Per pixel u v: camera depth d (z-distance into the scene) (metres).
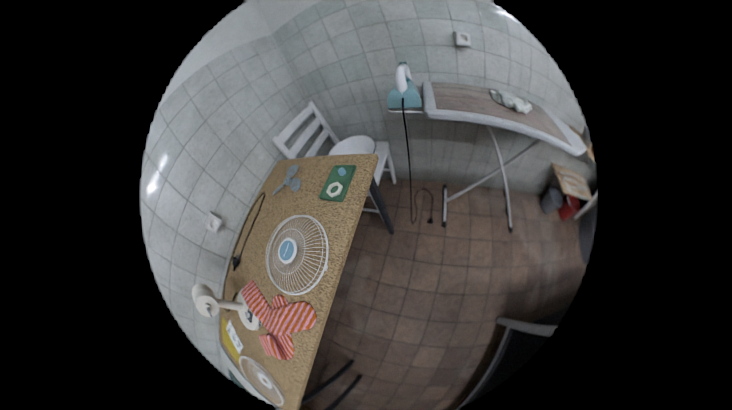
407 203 1.205
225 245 0.444
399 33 0.373
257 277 0.365
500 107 0.308
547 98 0.206
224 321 0.256
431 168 1.113
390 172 1.315
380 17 0.308
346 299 0.910
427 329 0.645
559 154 0.364
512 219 0.817
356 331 0.749
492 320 0.494
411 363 0.507
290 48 0.477
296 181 0.538
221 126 0.371
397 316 0.758
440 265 0.871
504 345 0.230
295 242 0.367
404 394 0.302
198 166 0.302
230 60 0.244
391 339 0.666
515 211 0.834
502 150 0.695
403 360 0.538
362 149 0.995
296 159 0.662
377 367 0.535
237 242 0.482
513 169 0.758
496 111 0.300
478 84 0.452
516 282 0.559
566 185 0.329
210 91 0.240
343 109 0.867
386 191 1.329
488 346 0.369
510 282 0.587
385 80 0.631
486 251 0.795
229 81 0.310
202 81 0.168
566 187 0.320
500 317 0.460
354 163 0.513
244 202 0.560
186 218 0.251
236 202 0.515
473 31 0.215
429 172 1.160
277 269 0.333
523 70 0.213
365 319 0.794
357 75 0.636
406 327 0.695
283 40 0.415
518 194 0.886
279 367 0.161
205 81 0.184
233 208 0.500
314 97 0.813
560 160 0.382
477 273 0.742
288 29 0.349
